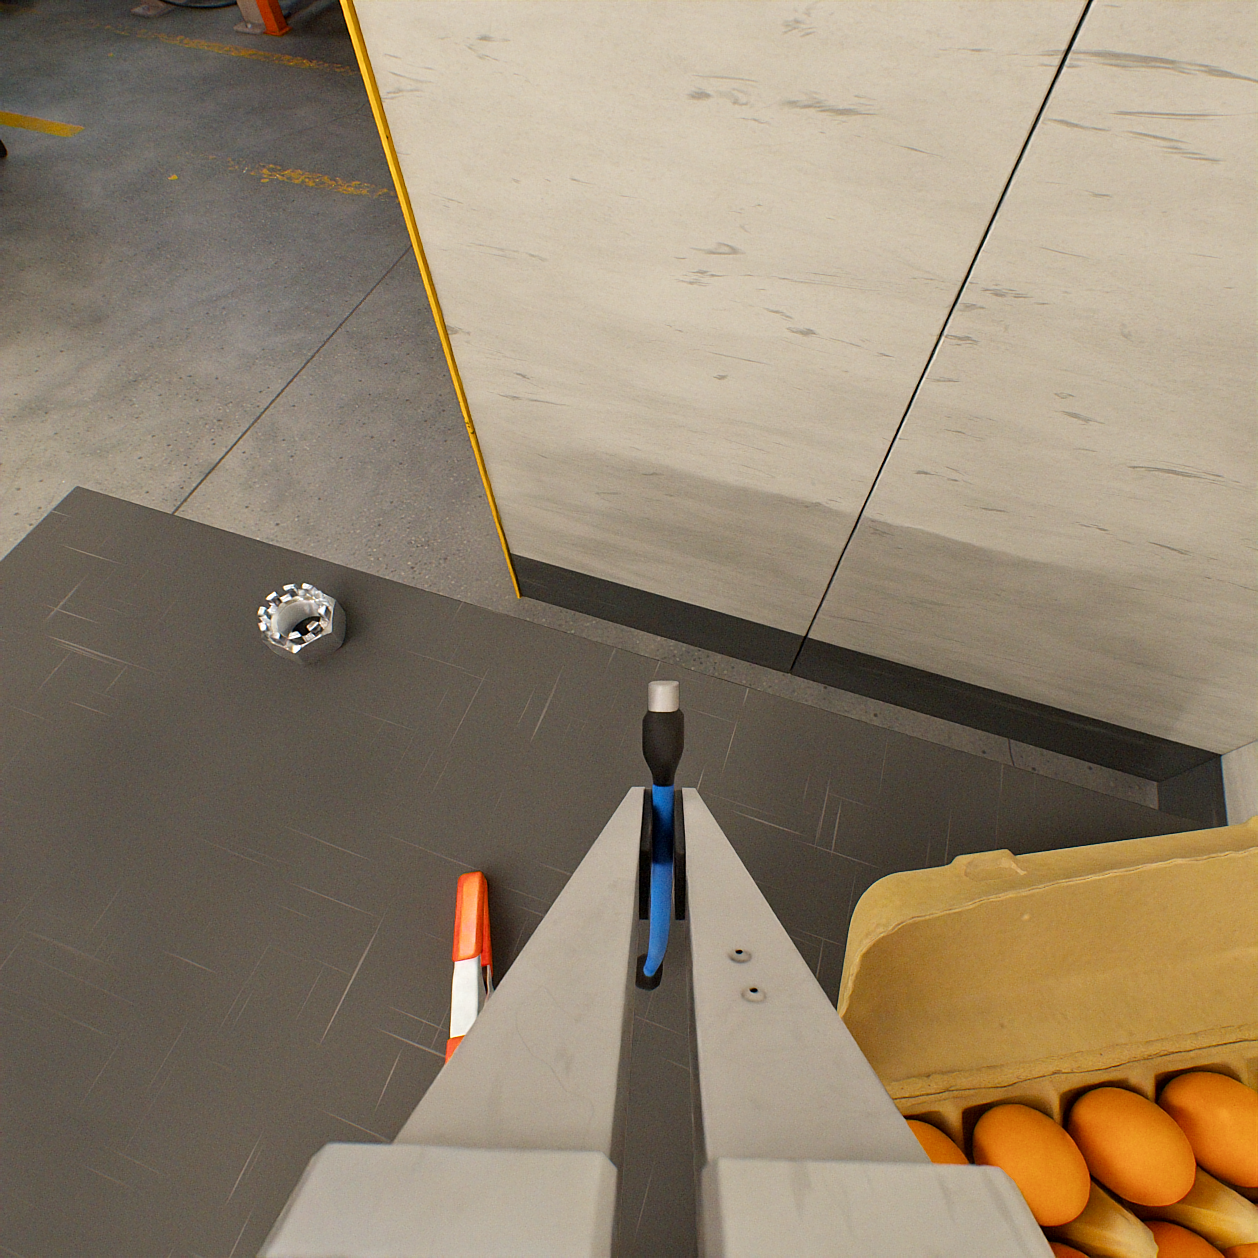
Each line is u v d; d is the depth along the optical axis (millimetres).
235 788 419
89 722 441
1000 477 735
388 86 597
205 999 361
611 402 828
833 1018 82
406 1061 347
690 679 460
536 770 427
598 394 824
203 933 377
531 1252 51
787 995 86
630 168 589
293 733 438
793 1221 53
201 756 429
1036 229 528
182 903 385
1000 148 493
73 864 395
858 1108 69
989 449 710
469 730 440
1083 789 423
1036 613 899
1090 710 1044
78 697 450
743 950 95
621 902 110
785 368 708
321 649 458
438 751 432
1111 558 779
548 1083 71
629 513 1003
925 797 420
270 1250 51
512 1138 65
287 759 429
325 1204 54
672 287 671
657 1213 318
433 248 724
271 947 374
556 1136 65
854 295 619
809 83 497
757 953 96
